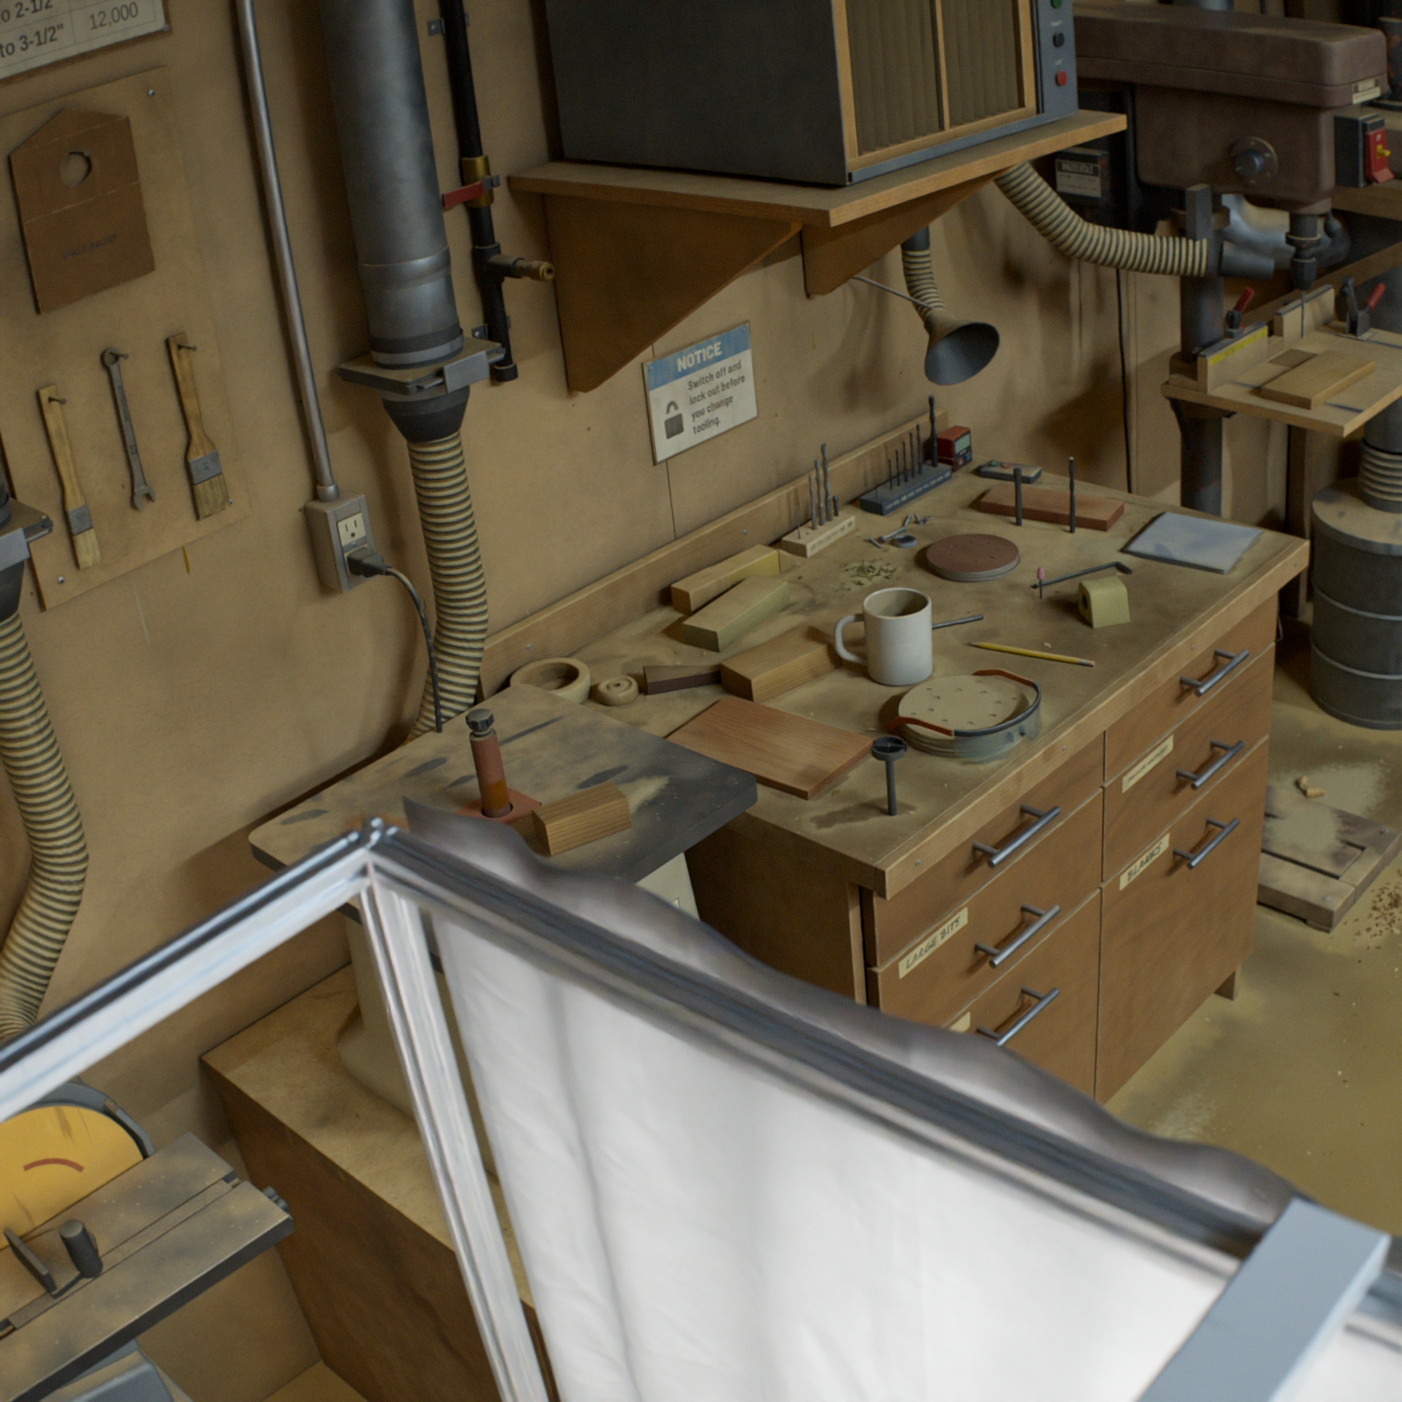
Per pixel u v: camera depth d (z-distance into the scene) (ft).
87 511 5.690
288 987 7.065
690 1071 2.498
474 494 7.079
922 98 6.065
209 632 6.310
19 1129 4.496
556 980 2.569
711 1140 2.544
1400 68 9.524
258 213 5.924
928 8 5.943
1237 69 8.027
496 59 6.476
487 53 6.435
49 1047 2.162
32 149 5.104
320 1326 7.475
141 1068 6.594
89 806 6.113
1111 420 10.604
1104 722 6.911
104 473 5.737
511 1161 2.957
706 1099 2.498
